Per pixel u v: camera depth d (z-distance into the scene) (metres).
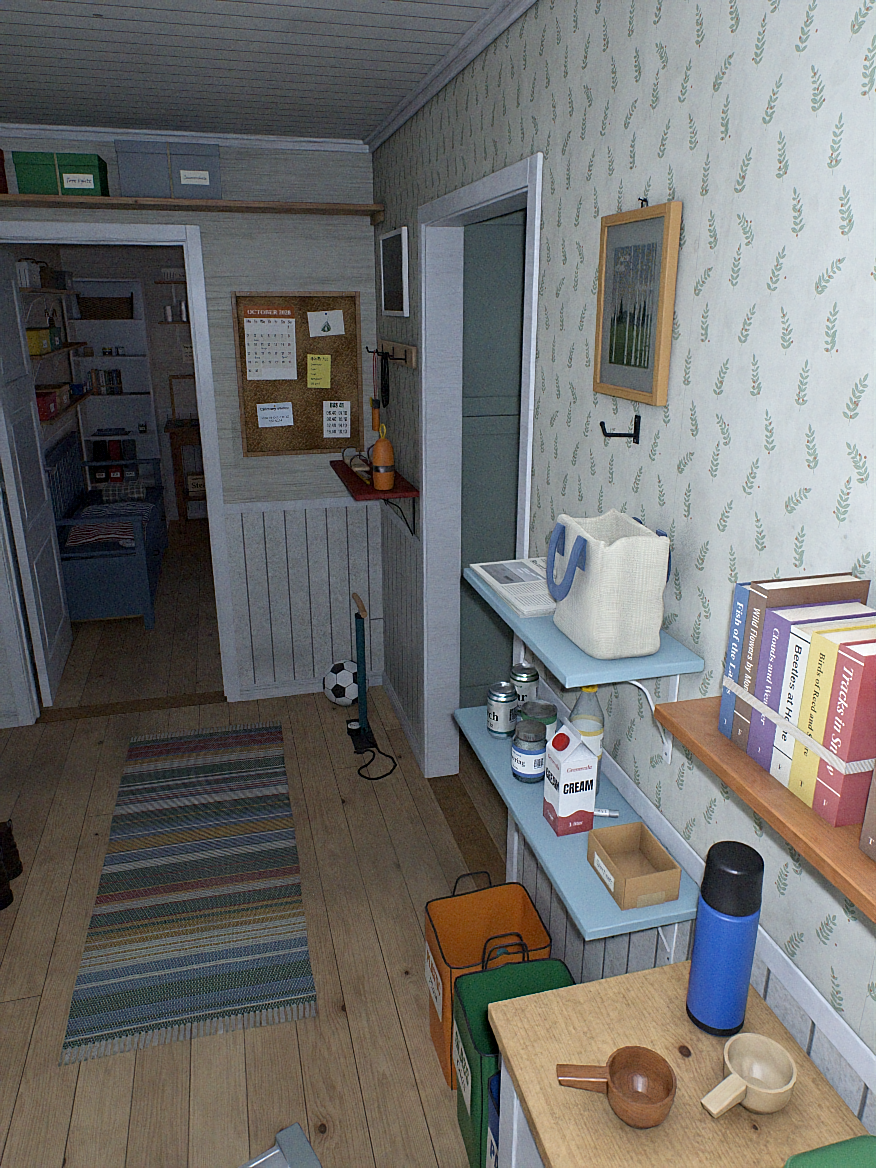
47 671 3.855
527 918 2.099
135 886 2.694
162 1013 2.213
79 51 2.153
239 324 3.435
